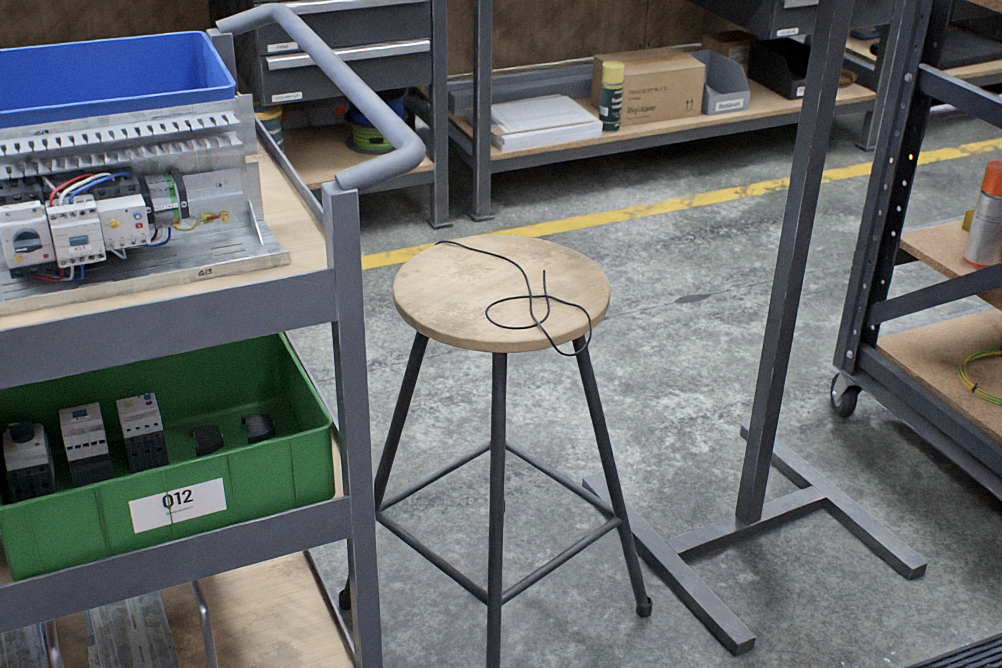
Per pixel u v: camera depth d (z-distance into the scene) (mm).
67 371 1102
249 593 1771
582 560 2136
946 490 2329
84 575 1228
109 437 1433
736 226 3345
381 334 2802
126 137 1172
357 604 1419
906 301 2251
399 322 2852
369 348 2747
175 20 3366
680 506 2272
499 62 3872
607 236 3275
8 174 1142
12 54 1457
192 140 1192
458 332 1558
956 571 2128
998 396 2266
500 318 1591
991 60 4036
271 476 1287
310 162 3187
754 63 3796
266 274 1191
